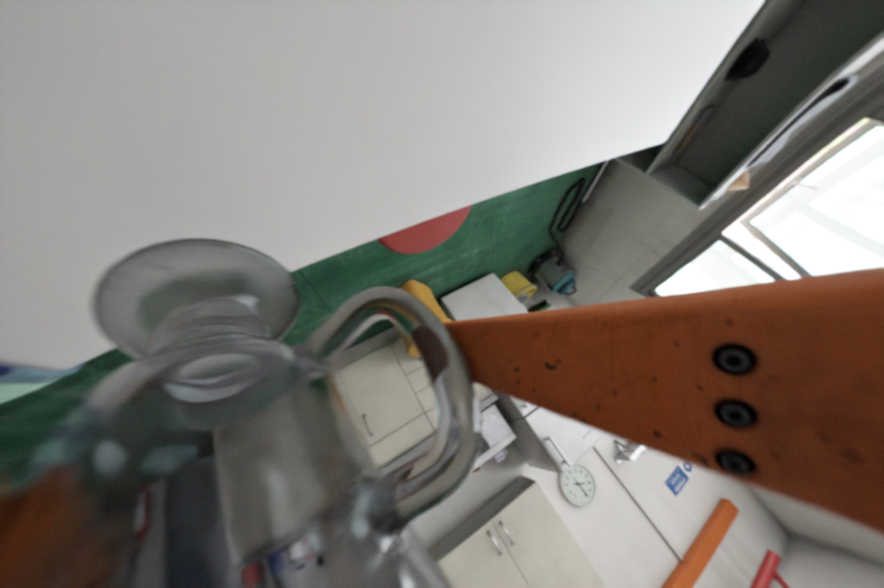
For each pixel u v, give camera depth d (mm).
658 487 1728
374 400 1534
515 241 1920
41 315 100
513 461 1828
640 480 1758
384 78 117
